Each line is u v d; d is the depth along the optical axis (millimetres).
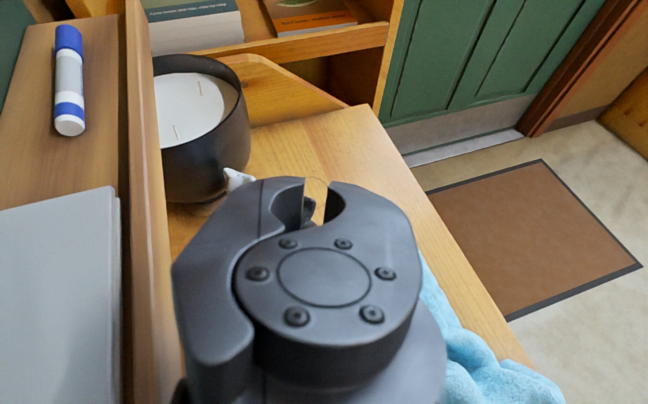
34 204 178
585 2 1121
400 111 1270
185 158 311
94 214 176
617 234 1334
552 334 1106
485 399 277
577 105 1544
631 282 1218
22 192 195
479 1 979
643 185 1483
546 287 1192
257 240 88
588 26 1227
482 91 1340
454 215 1356
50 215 175
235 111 329
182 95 378
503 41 1158
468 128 1523
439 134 1482
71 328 143
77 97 226
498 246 1280
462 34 1061
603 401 999
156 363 130
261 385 63
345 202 121
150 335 135
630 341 1100
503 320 367
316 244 89
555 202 1407
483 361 303
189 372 59
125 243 178
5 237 167
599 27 1199
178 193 354
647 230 1349
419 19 960
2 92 241
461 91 1288
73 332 142
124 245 177
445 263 404
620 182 1489
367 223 105
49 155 211
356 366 62
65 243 166
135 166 185
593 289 1199
